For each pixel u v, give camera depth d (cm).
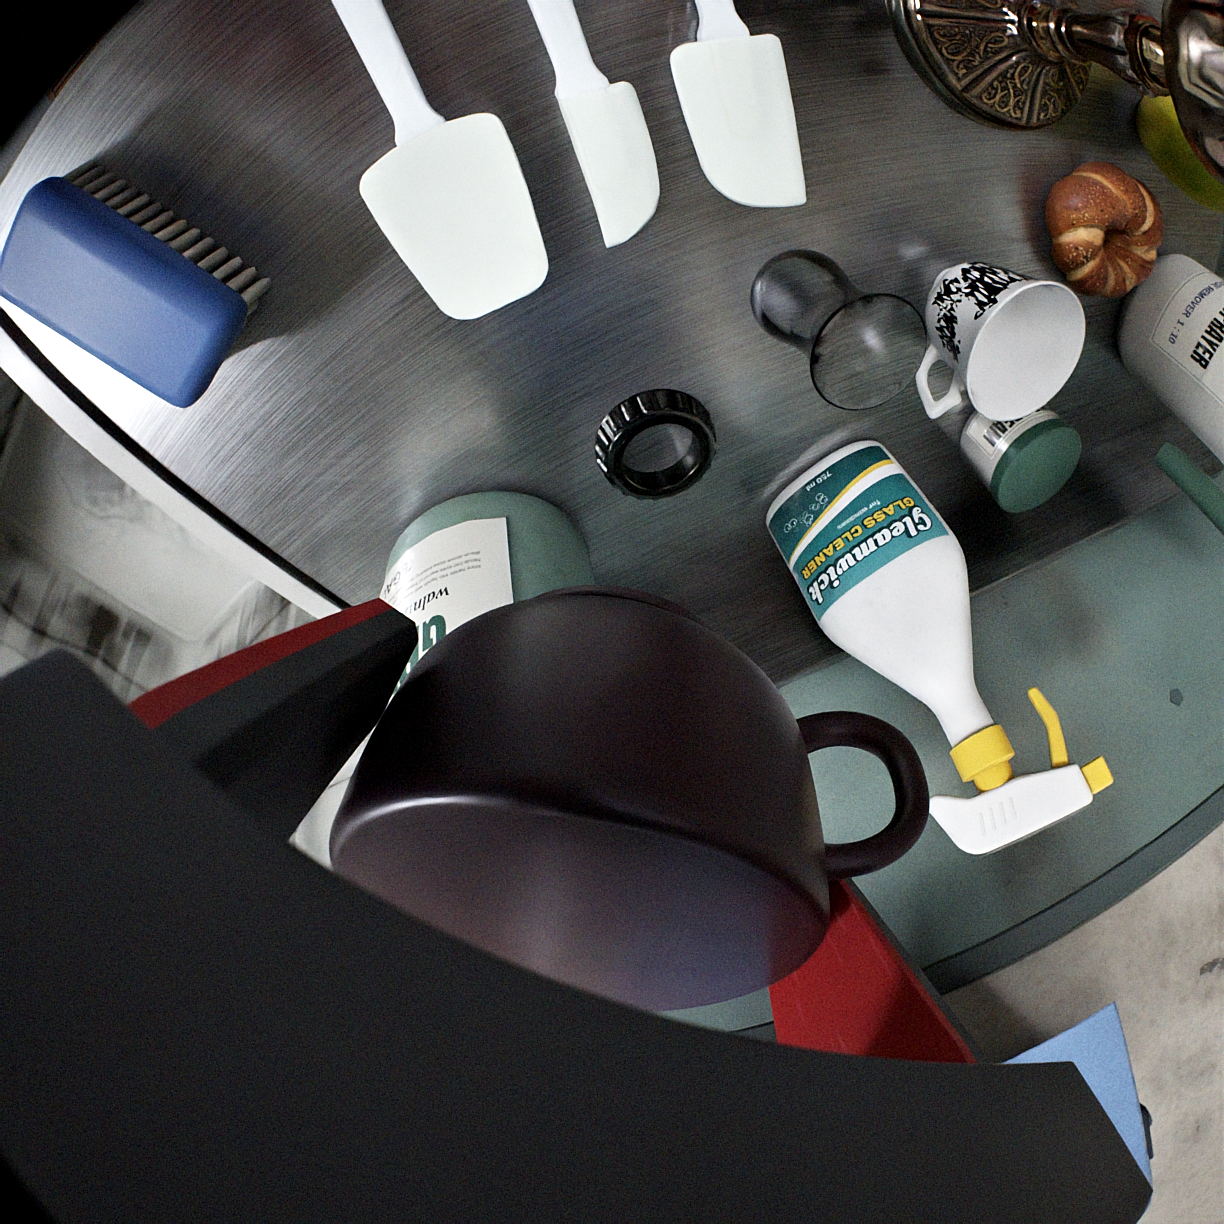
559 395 24.7
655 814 5.1
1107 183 14.2
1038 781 22.0
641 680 6.3
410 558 25.3
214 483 20.1
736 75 11.8
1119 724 31.0
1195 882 23.7
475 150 12.1
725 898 6.0
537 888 5.9
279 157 9.3
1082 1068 13.1
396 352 19.5
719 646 7.8
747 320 23.7
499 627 7.0
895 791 9.3
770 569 42.9
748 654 42.1
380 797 5.1
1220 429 21.0
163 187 6.8
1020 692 35.1
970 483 40.0
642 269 20.1
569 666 6.2
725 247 19.9
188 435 17.1
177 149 5.8
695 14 9.4
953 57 9.9
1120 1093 11.6
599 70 11.2
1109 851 27.8
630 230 17.6
